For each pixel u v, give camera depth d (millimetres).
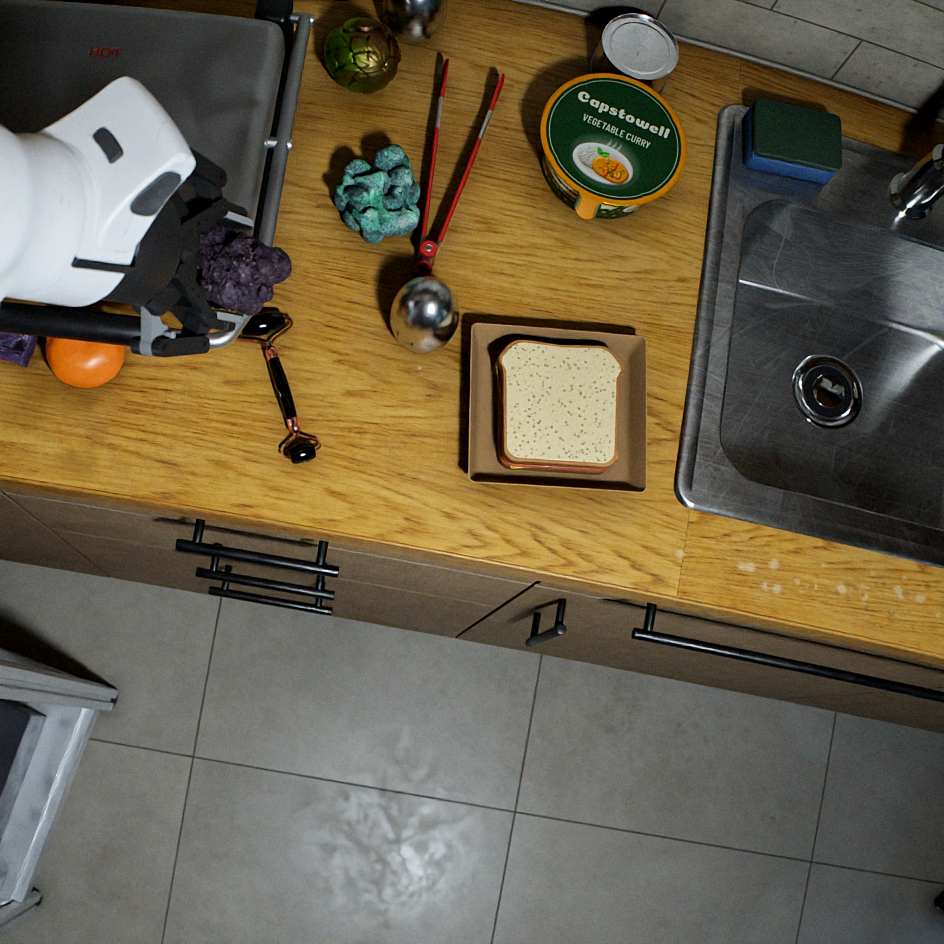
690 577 898
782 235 954
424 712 1790
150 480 873
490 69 885
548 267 889
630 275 893
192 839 1771
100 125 481
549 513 891
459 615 1407
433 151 859
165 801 1769
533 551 890
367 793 1786
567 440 855
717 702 1818
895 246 924
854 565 906
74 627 1758
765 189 897
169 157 478
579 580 893
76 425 869
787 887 1828
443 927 1795
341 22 878
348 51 816
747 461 1053
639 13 872
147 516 1061
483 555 888
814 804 1829
